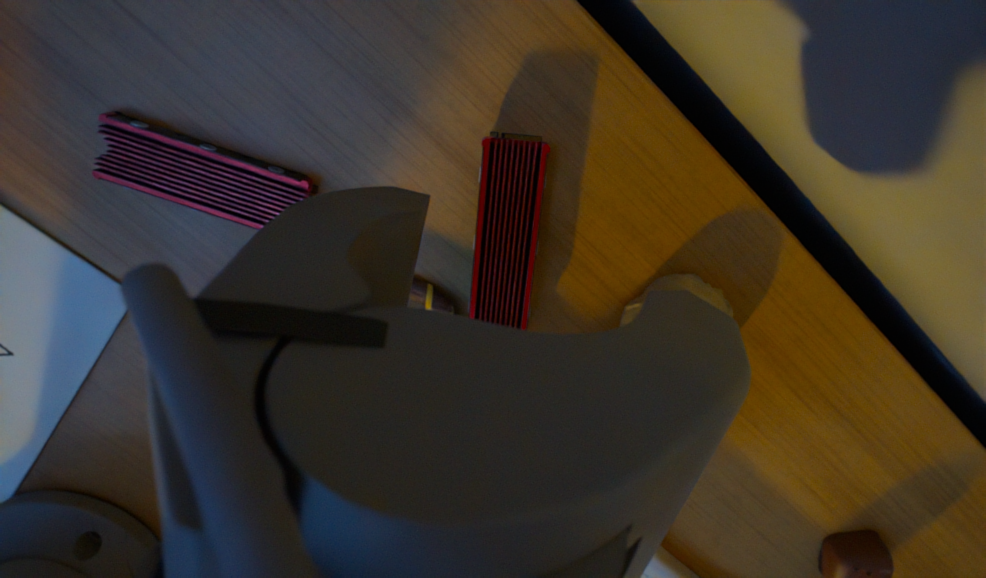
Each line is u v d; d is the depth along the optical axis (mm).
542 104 222
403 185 233
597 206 236
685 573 284
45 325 252
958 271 164
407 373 82
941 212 141
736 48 166
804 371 260
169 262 245
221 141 228
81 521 274
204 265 245
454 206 236
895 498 284
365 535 63
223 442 53
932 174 129
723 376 104
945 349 252
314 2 211
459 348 90
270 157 230
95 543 281
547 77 219
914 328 269
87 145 228
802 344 256
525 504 67
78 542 275
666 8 188
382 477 66
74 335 254
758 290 247
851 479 280
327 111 224
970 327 196
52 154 230
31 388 263
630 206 235
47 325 252
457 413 78
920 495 283
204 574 58
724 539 293
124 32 214
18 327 253
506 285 240
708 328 128
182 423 56
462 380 84
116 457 278
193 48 216
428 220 238
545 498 69
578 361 95
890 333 331
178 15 212
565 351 97
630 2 216
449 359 87
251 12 212
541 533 68
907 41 97
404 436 72
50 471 282
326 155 229
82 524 274
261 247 101
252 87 221
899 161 137
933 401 265
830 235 259
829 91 138
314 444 67
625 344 104
